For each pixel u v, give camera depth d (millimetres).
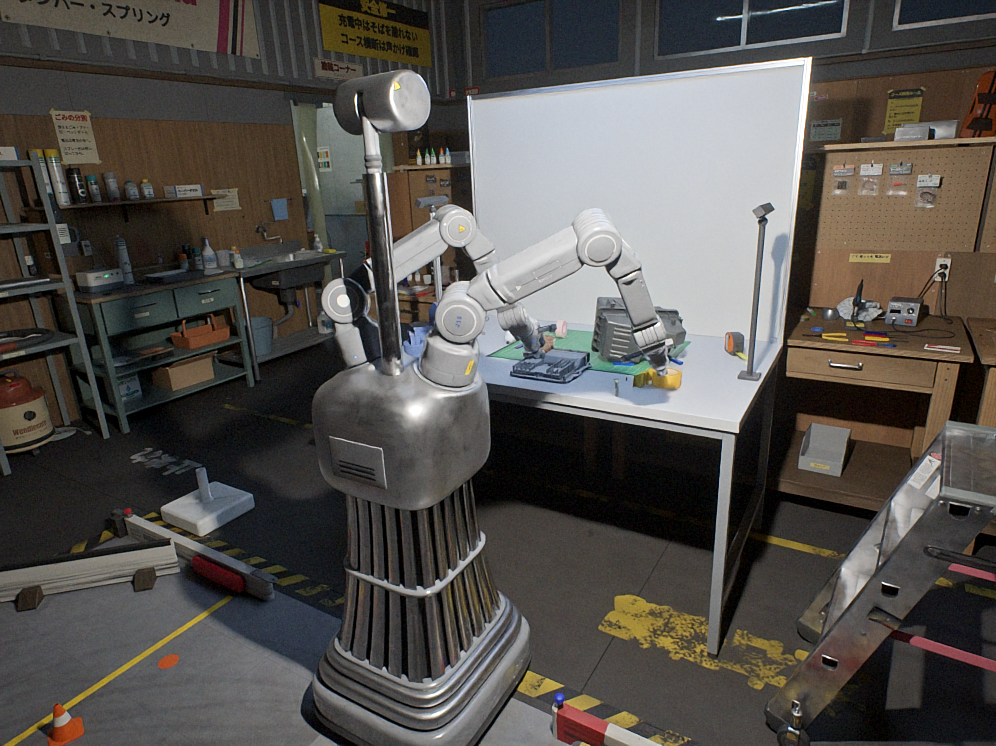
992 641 1891
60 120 3722
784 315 2219
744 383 1883
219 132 4597
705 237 2299
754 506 2271
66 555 2268
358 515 1567
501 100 2554
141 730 1718
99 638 2073
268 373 4778
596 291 2581
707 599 2126
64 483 3162
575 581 2247
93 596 2285
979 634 1920
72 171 3711
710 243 2296
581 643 1957
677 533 2507
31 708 1807
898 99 4610
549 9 5928
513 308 1728
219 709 1774
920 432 2692
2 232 3140
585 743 1518
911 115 4597
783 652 1885
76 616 2183
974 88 4375
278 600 2218
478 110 2619
